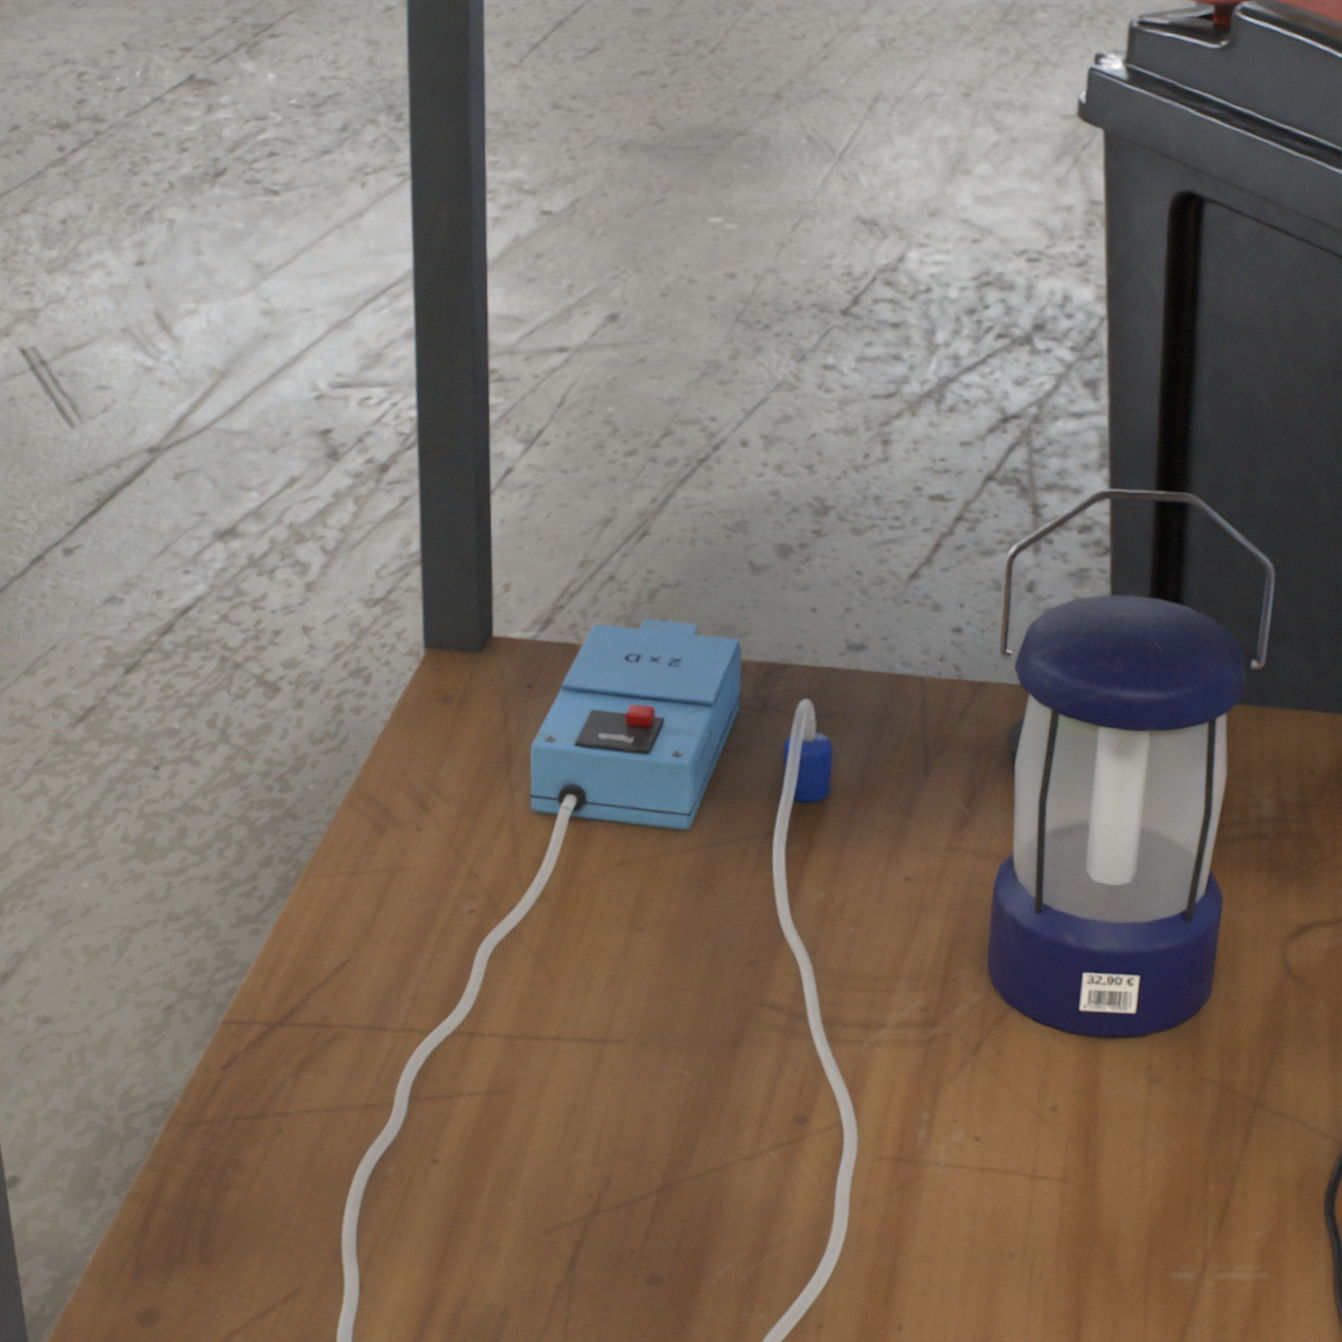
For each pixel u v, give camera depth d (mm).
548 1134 1281
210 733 1931
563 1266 1200
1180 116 1743
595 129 3155
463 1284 1188
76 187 2962
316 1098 1302
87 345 2562
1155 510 1904
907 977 1398
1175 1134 1286
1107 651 1288
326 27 3527
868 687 1663
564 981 1390
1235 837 1519
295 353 2548
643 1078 1320
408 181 2985
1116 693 1273
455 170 1558
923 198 2958
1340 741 1614
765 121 3191
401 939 1421
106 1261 1195
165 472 2314
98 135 3124
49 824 1821
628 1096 1308
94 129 3144
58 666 2013
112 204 2913
